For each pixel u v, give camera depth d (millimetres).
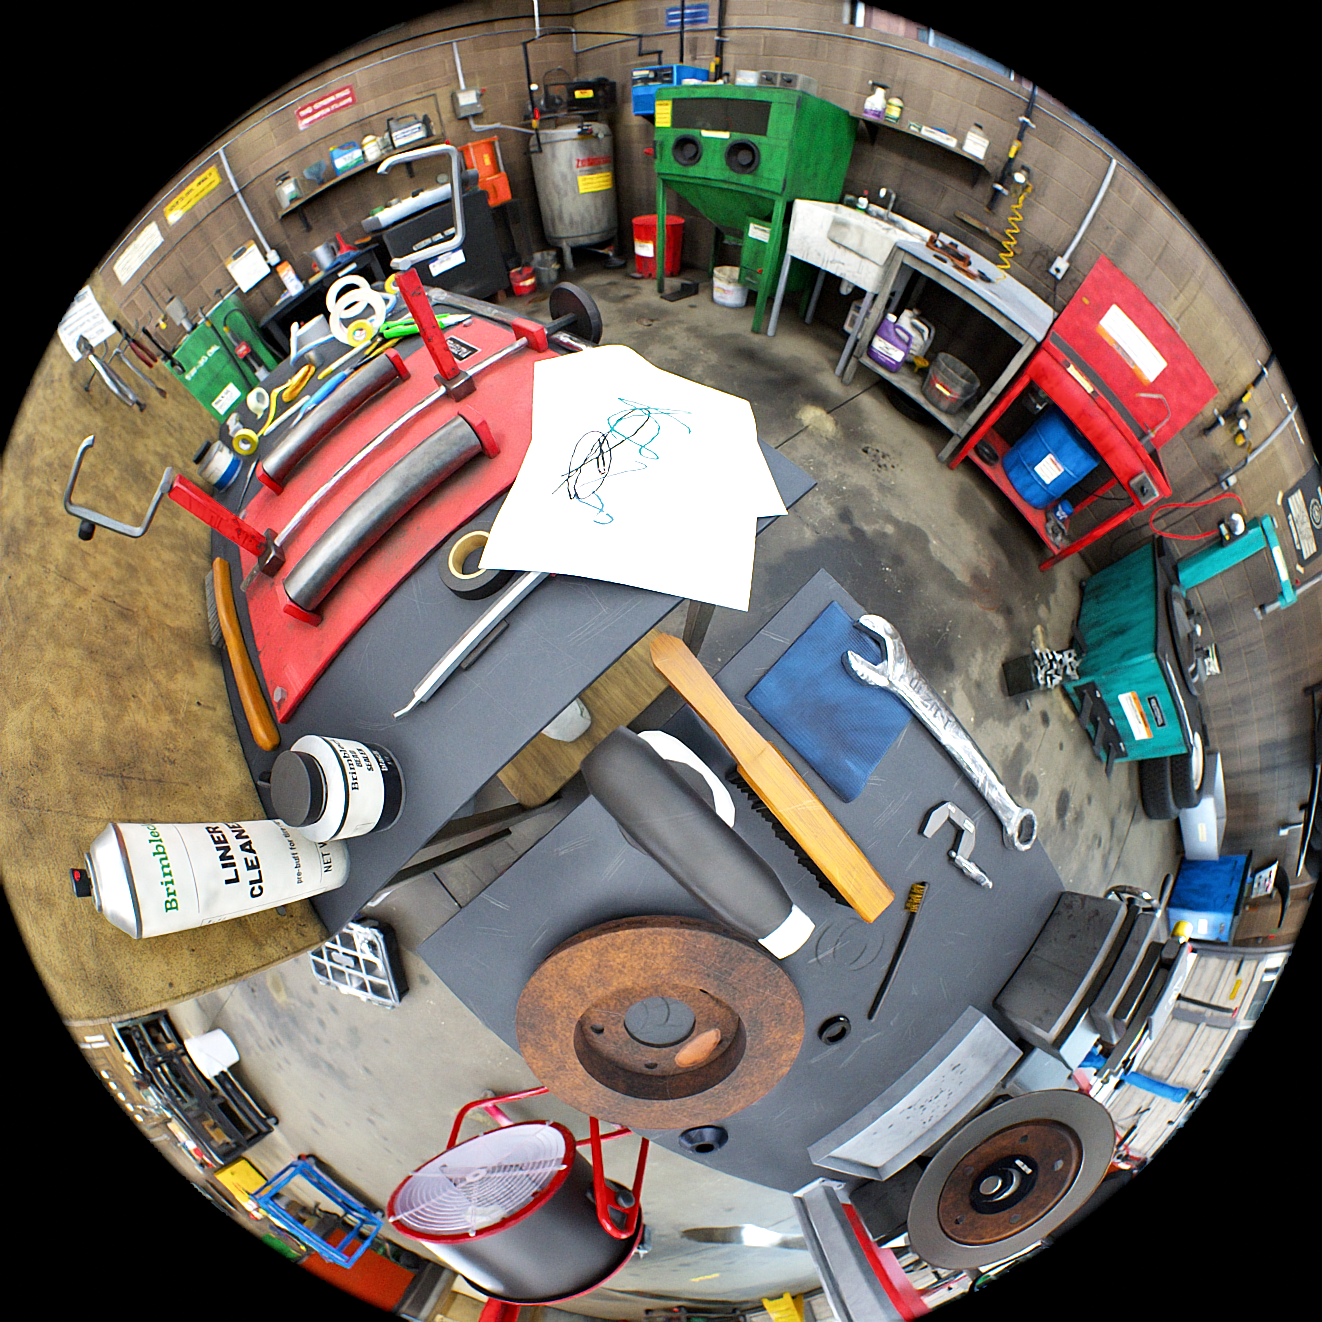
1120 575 994
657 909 341
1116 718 916
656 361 1570
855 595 1264
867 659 397
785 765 310
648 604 285
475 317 408
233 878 115
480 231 1220
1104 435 623
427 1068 812
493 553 274
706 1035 296
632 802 108
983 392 1306
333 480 297
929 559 1311
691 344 1617
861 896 281
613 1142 752
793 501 310
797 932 101
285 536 286
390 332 380
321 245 711
